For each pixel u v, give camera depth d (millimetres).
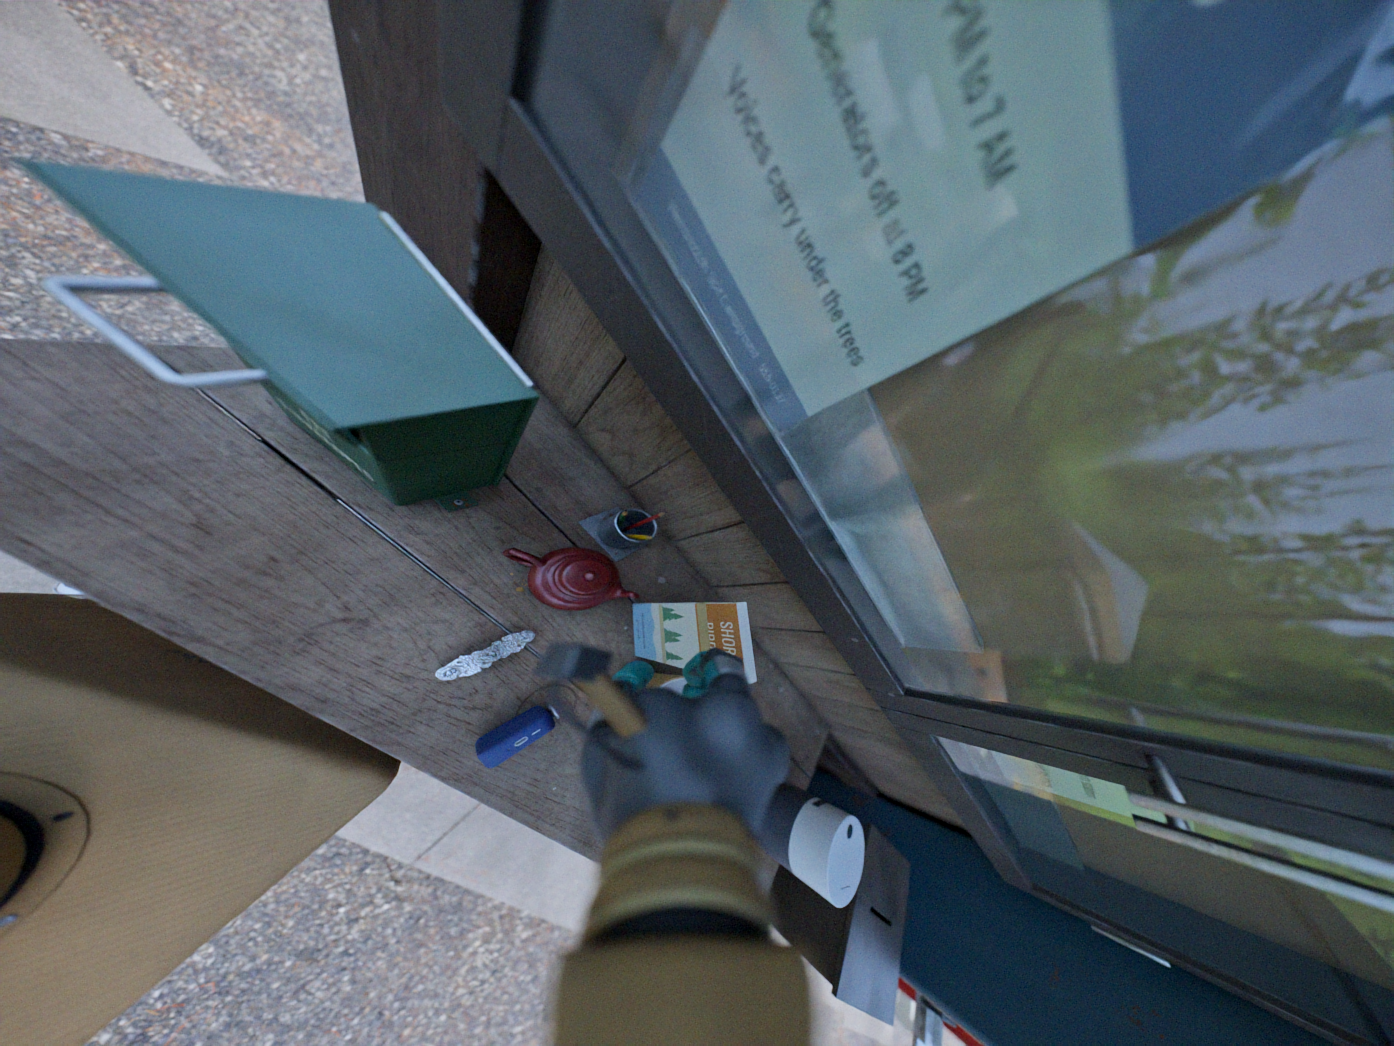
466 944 827
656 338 184
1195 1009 428
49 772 175
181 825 197
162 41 820
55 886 169
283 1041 629
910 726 344
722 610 286
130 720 194
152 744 197
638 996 62
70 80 709
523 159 155
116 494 195
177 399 217
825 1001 1639
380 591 264
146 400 209
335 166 1013
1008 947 533
